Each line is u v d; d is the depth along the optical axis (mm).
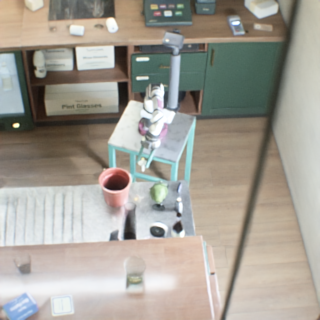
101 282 2755
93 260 2828
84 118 4775
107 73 4554
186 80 4541
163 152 3538
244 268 4074
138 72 4441
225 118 4972
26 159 4635
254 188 456
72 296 2703
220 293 3948
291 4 333
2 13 4348
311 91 3891
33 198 3278
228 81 4594
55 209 3236
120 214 3229
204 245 2953
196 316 2658
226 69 4501
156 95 3003
